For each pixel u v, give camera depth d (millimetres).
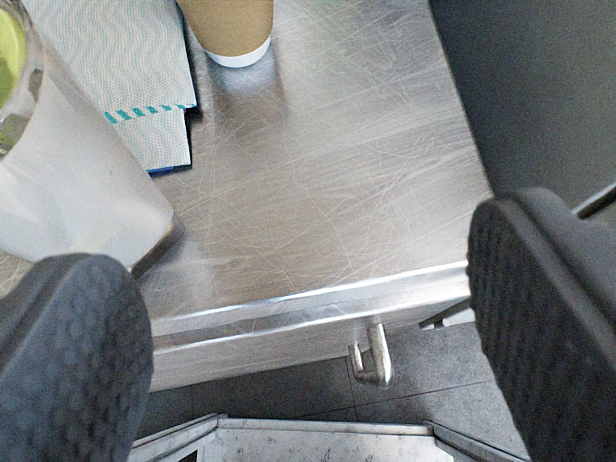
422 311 334
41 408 66
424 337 1153
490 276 82
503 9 462
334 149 269
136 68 268
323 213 257
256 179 264
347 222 254
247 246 251
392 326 426
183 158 264
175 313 240
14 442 61
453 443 838
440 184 261
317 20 301
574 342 55
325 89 283
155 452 602
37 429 64
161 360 337
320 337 398
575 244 62
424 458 930
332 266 246
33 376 65
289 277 245
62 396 71
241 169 267
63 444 70
